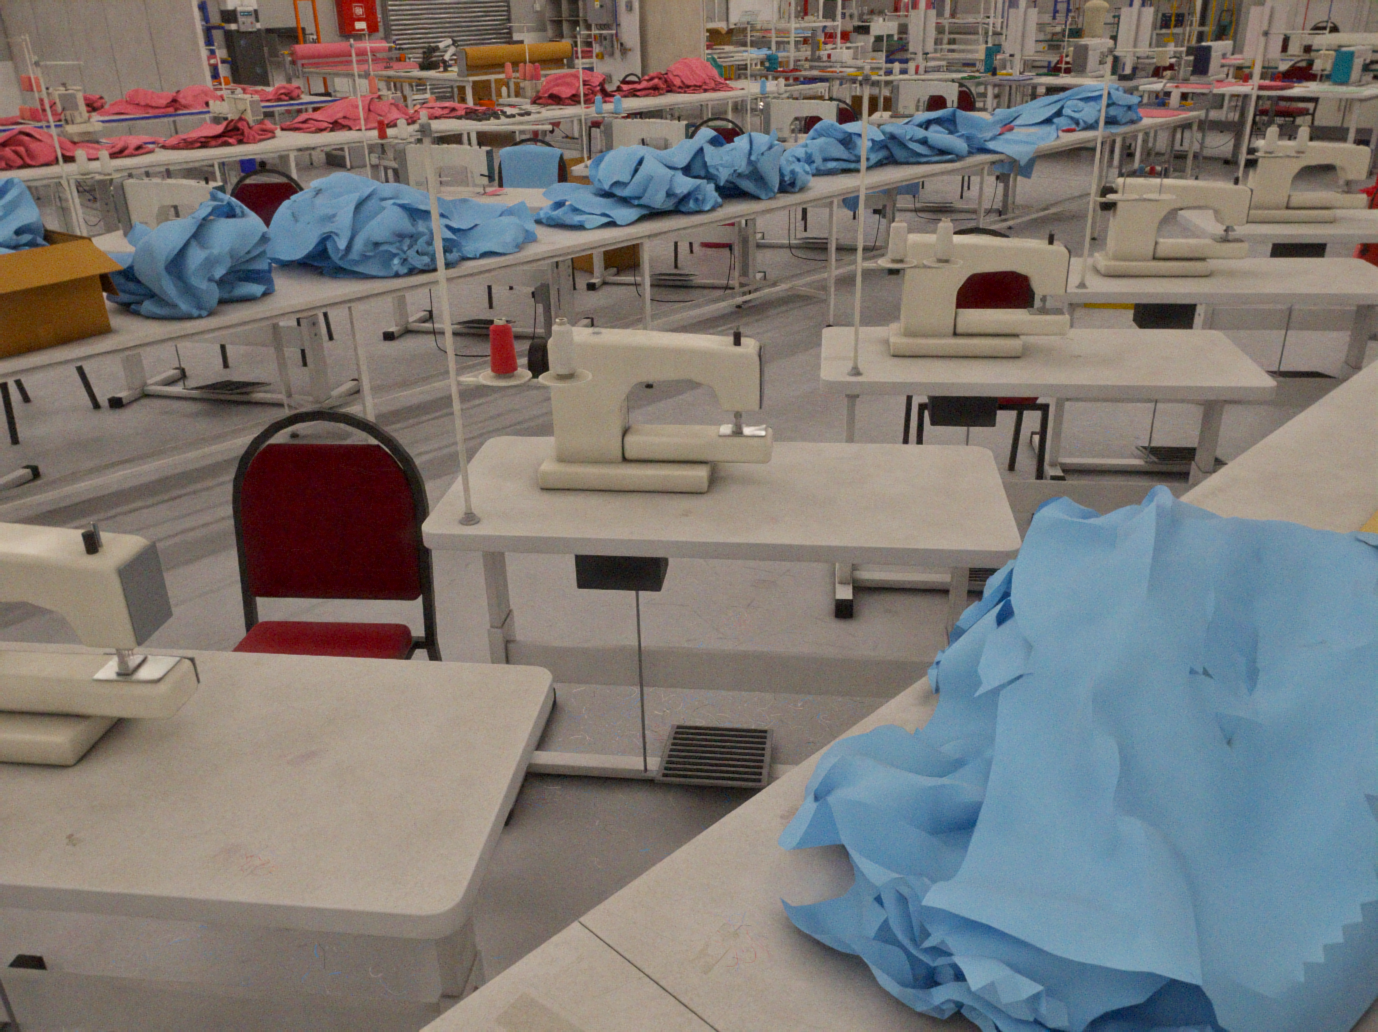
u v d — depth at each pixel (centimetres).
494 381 219.3
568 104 1048.0
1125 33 1186.9
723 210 557.8
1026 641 155.0
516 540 229.5
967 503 237.3
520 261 474.4
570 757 280.0
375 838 147.4
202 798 155.7
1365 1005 115.4
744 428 248.2
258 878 141.2
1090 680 140.3
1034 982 108.7
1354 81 1061.4
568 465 248.7
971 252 321.0
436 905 136.2
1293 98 1096.4
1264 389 300.0
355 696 177.5
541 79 1163.5
